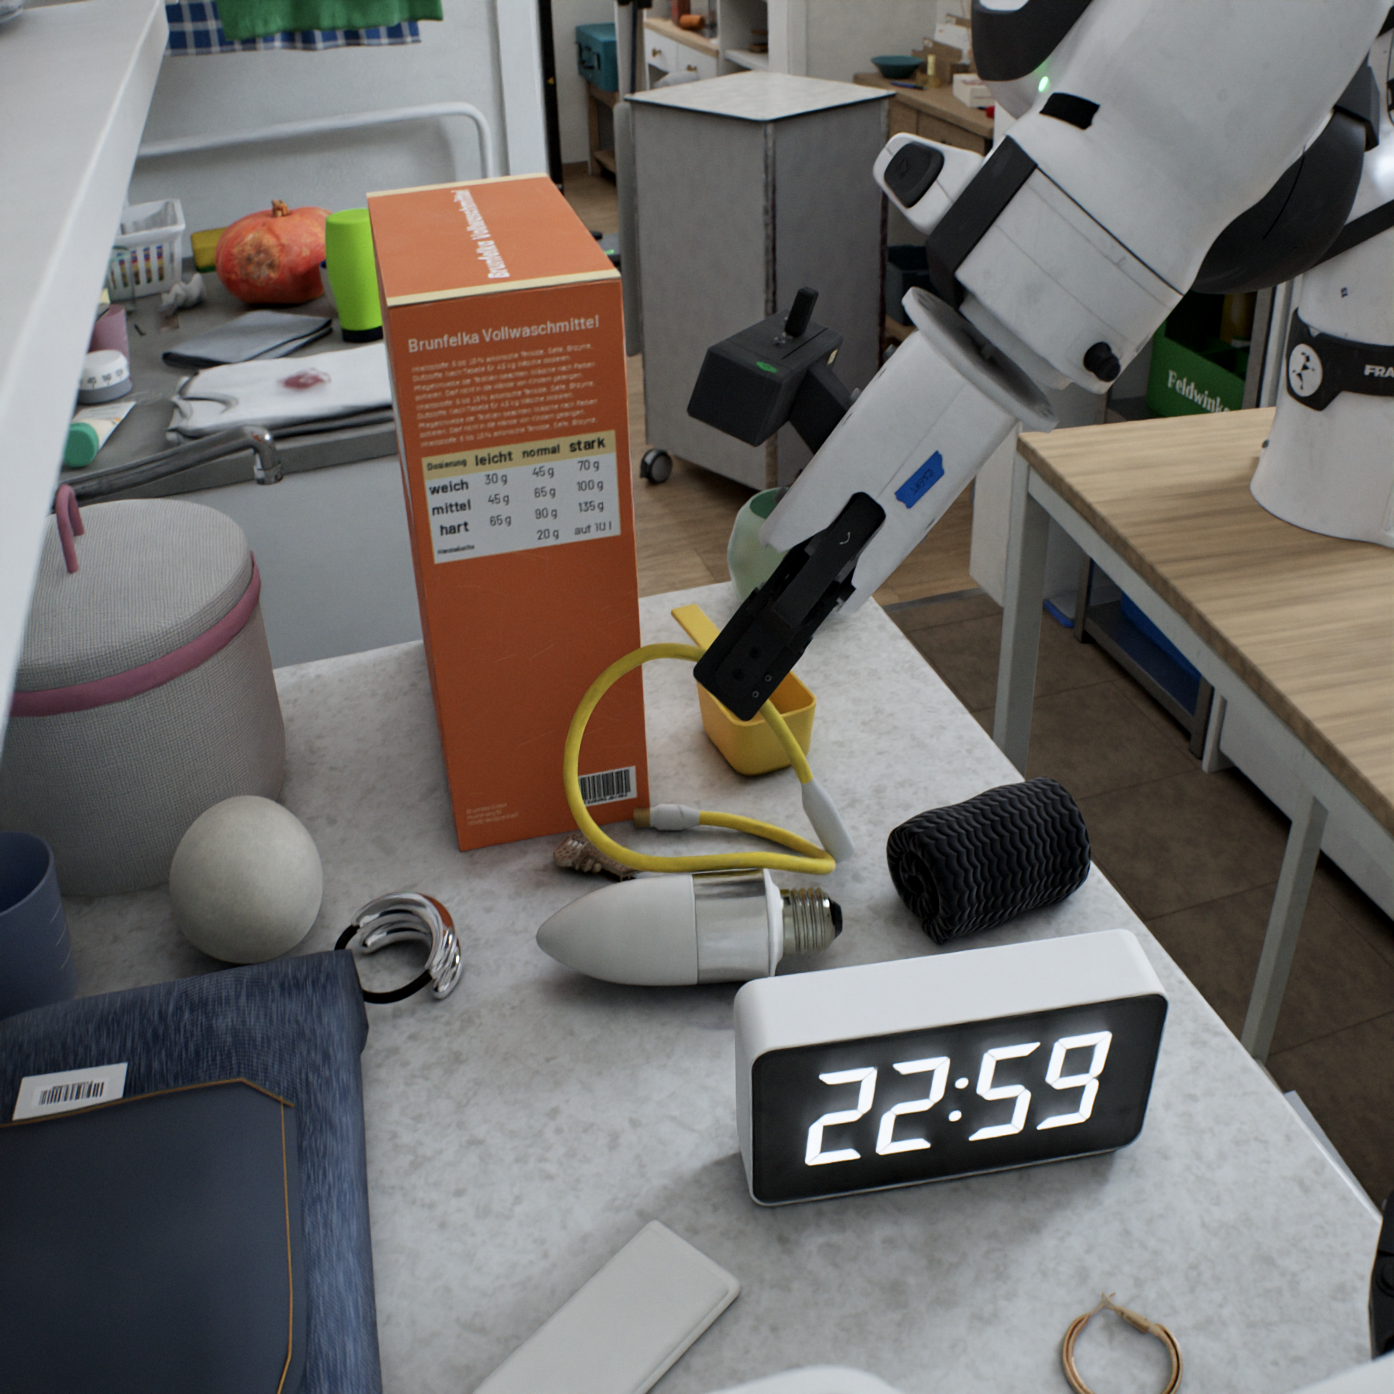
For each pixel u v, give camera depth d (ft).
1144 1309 1.503
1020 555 4.115
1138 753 8.171
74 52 1.340
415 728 2.511
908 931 2.033
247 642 2.183
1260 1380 1.421
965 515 10.814
